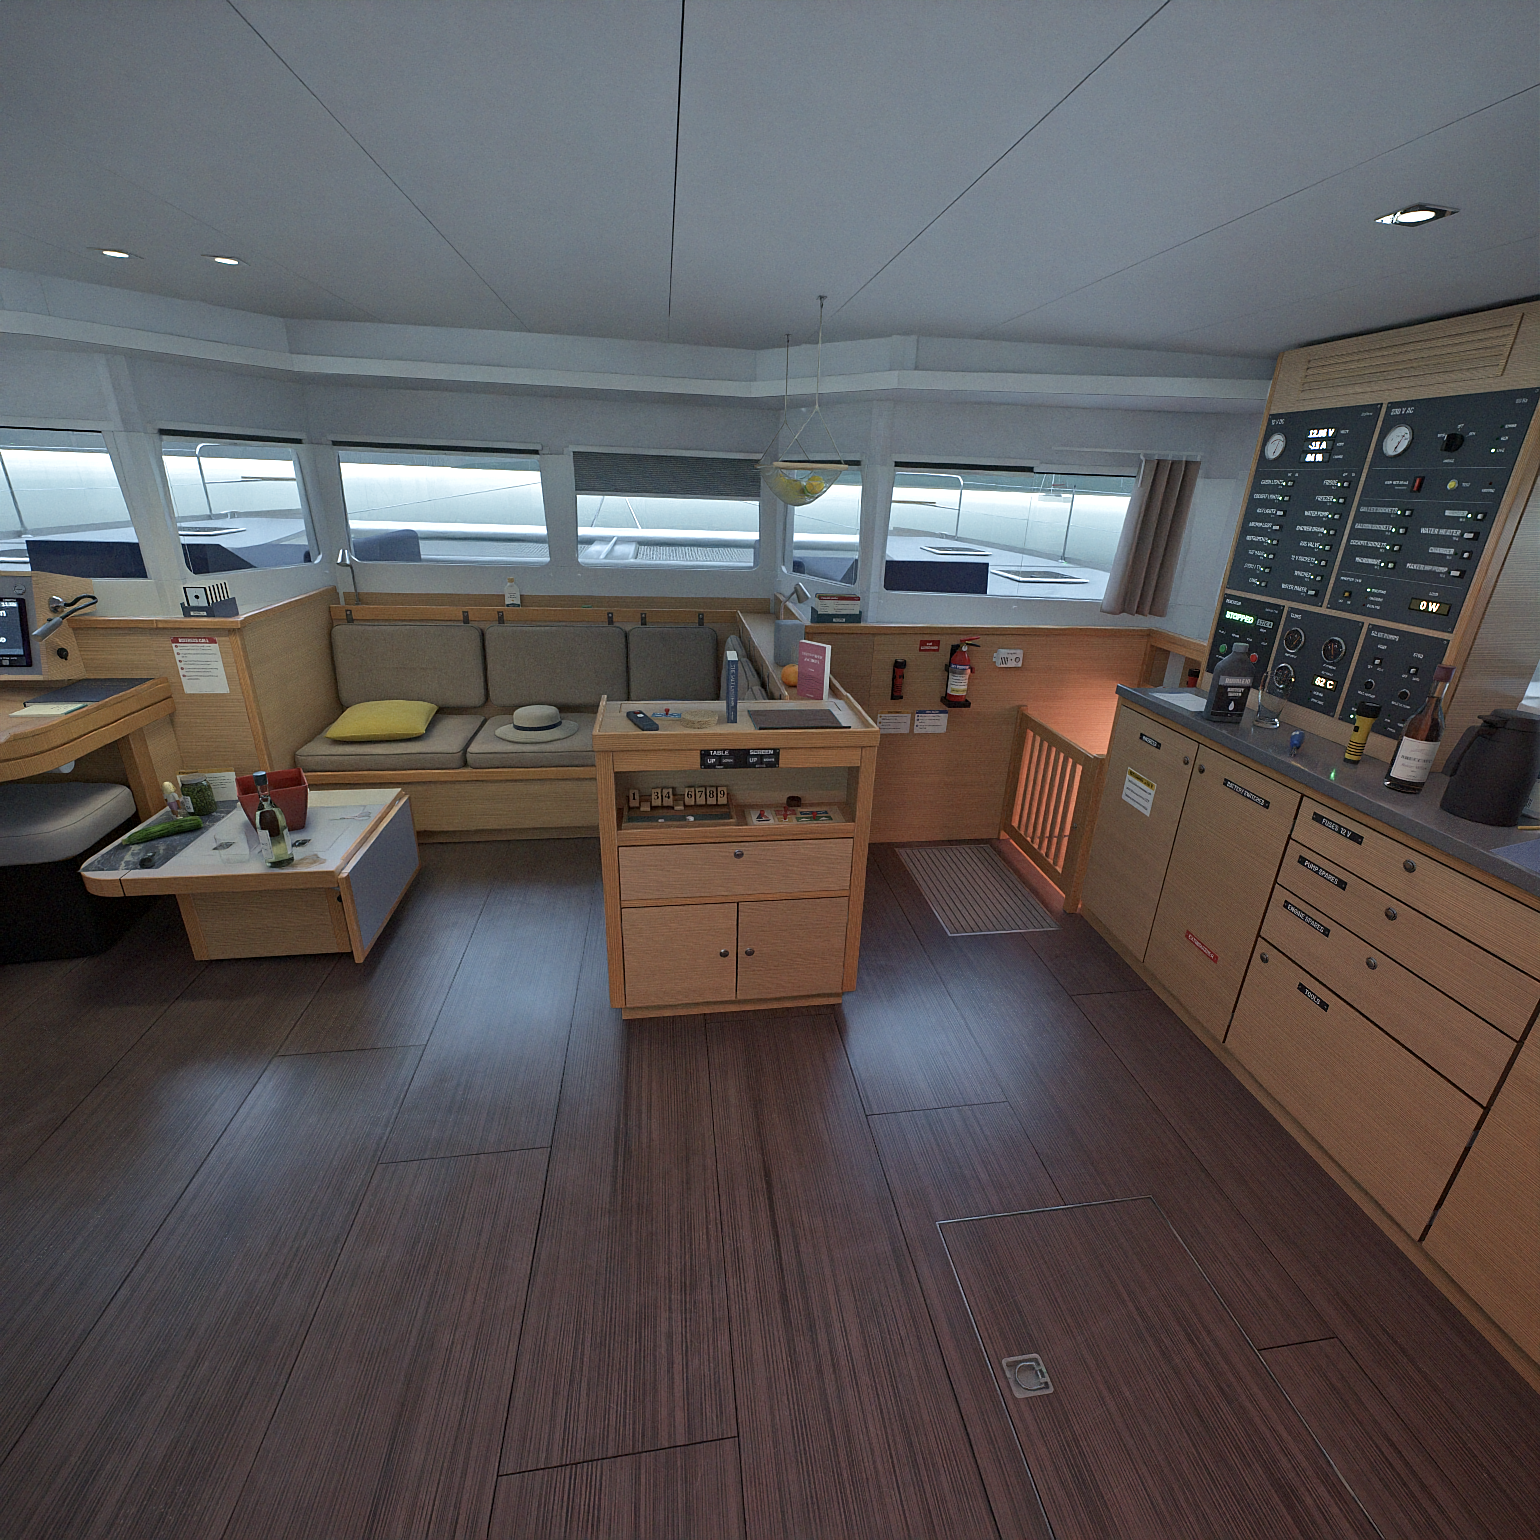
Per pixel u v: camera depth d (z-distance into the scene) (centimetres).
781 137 112.5
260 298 238.9
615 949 209.9
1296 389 218.1
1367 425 196.1
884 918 282.2
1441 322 177.3
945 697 319.2
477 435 336.6
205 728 277.7
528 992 234.5
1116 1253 161.2
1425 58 83.7
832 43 87.8
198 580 286.9
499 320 262.0
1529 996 136.0
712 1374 136.5
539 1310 145.8
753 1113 193.1
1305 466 215.2
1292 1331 147.5
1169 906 233.8
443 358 281.7
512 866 308.5
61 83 105.6
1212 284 171.0
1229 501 299.5
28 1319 140.8
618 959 211.2
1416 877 156.2
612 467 349.0
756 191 134.0
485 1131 184.7
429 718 329.7
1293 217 130.2
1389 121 97.2
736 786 220.9
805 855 208.3
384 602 355.1
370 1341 139.5
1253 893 200.0
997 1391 135.9
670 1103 195.1
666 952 212.9
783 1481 122.3
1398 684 189.3
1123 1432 130.5
